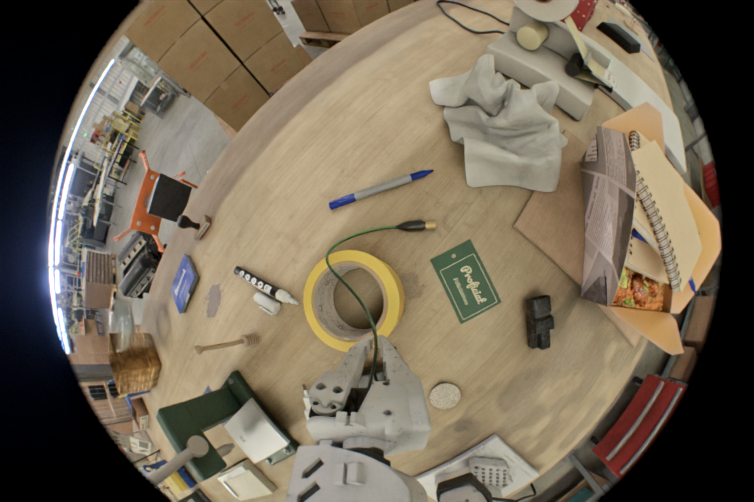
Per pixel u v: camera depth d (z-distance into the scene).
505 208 0.239
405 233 0.258
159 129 3.063
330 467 0.059
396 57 0.340
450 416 0.196
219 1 0.531
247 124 0.389
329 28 1.651
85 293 1.387
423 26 0.358
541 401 0.173
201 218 0.331
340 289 0.260
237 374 0.254
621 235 0.114
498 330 0.211
